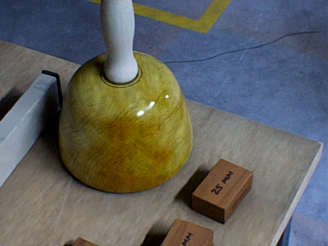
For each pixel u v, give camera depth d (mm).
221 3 2573
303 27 2484
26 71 1077
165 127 898
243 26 2492
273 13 2534
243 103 2261
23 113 950
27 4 2592
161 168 916
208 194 894
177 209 913
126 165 899
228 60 2385
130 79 894
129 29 852
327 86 2302
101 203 921
